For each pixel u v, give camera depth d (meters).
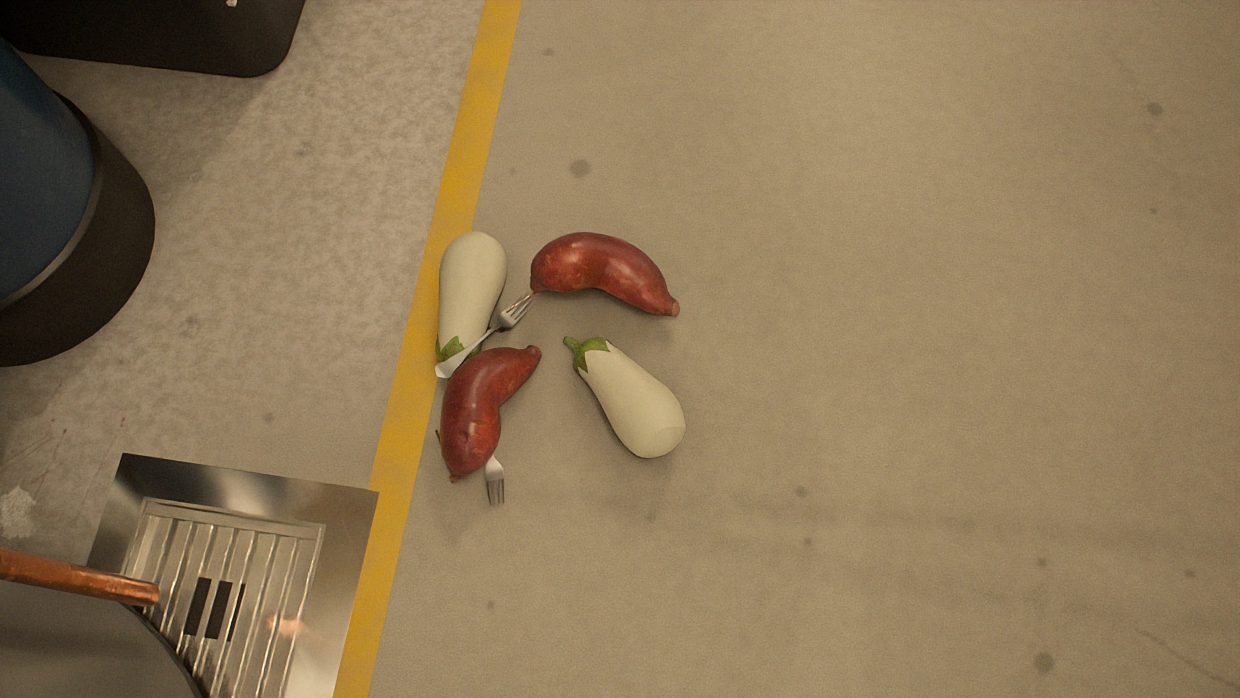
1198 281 1.081
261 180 1.146
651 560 0.980
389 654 0.950
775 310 1.076
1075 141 1.149
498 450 1.023
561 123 1.168
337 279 1.098
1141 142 1.147
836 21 1.217
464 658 0.948
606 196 1.131
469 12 1.230
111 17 1.112
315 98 1.187
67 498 1.011
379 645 0.953
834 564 0.975
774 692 0.932
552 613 0.962
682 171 1.142
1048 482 1.001
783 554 0.980
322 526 0.986
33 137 0.902
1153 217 1.111
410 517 0.999
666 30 1.215
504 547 0.987
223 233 1.122
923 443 1.019
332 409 1.043
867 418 1.030
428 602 0.968
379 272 1.101
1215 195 1.120
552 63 1.200
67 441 1.034
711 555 0.980
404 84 1.192
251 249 1.114
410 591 0.972
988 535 0.983
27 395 1.053
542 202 1.130
